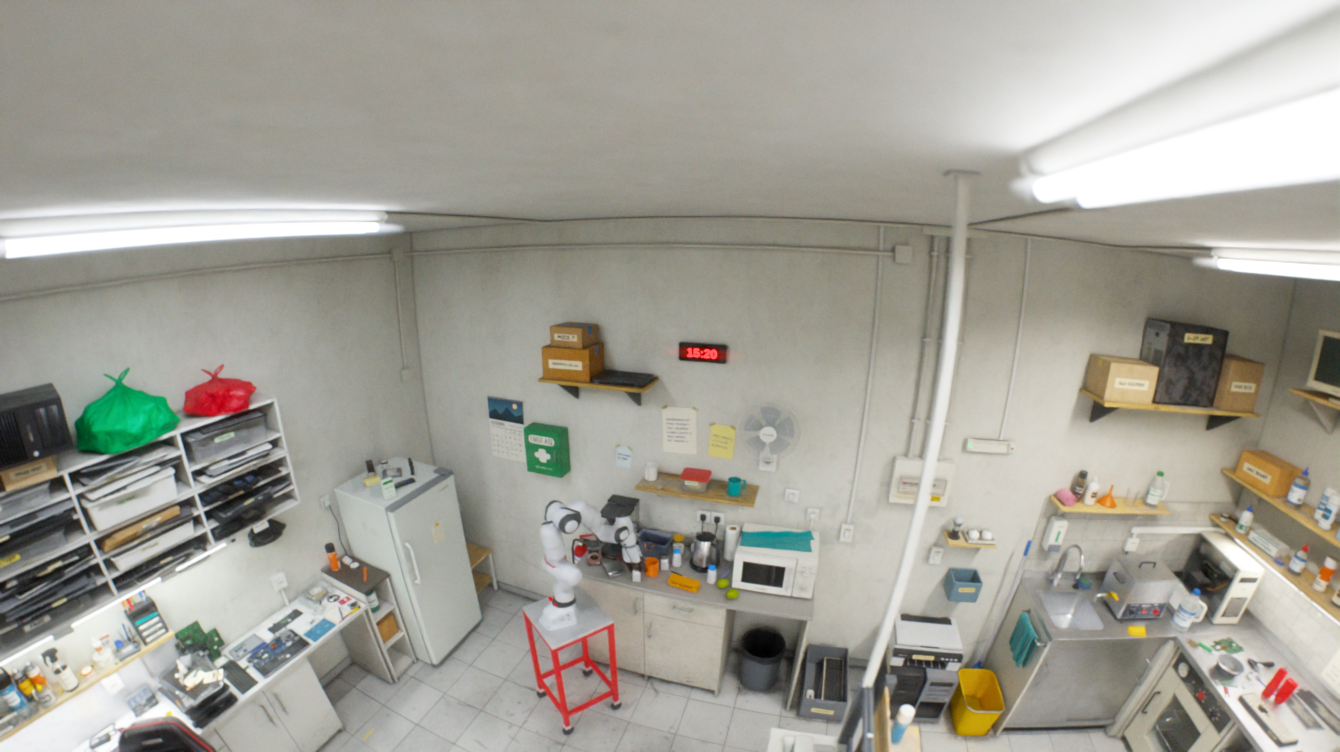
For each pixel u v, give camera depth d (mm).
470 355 3221
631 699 2657
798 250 2407
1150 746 1469
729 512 2871
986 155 634
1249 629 1399
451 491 2935
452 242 3065
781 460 2693
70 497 1059
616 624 2731
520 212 2097
